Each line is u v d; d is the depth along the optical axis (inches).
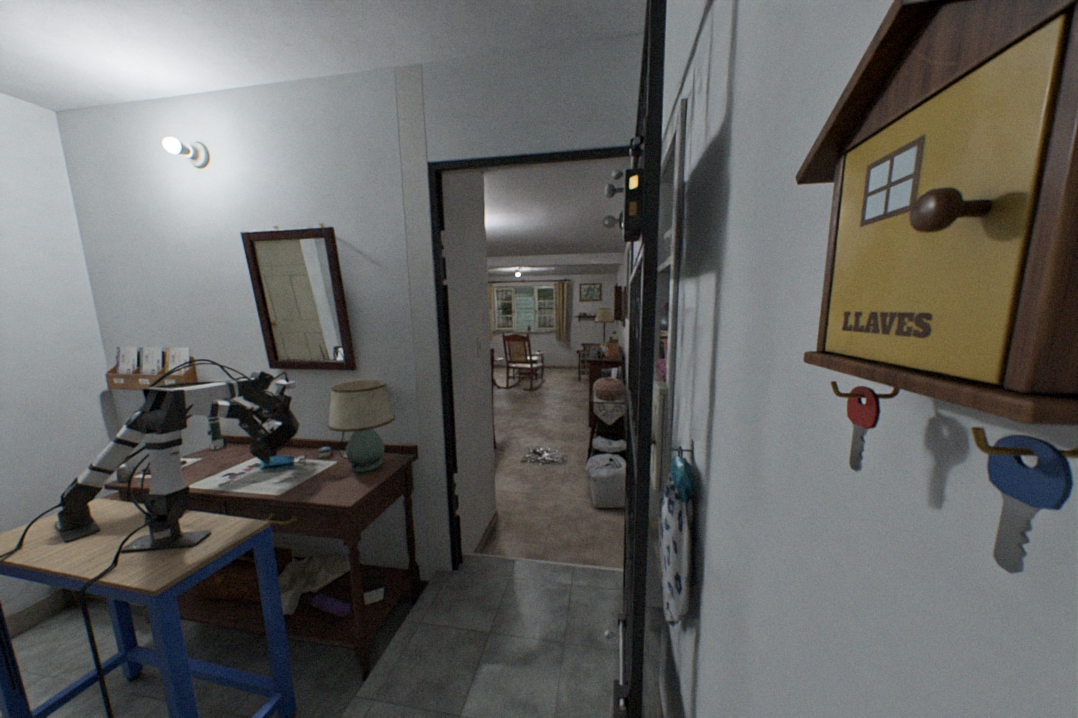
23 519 65.49
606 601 62.20
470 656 52.61
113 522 47.13
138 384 72.37
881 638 9.14
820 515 11.78
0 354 62.75
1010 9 4.61
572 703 46.19
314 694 54.33
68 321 70.62
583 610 60.40
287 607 60.04
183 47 52.32
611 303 333.50
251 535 44.62
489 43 52.21
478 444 83.96
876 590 9.32
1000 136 4.70
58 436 69.54
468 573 69.20
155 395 42.11
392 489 60.73
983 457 6.74
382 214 61.06
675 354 36.52
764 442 15.99
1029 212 4.39
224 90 62.28
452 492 67.45
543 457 137.92
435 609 60.94
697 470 27.44
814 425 12.19
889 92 6.58
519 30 49.84
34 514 66.74
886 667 8.96
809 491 12.43
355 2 45.02
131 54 53.61
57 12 46.01
